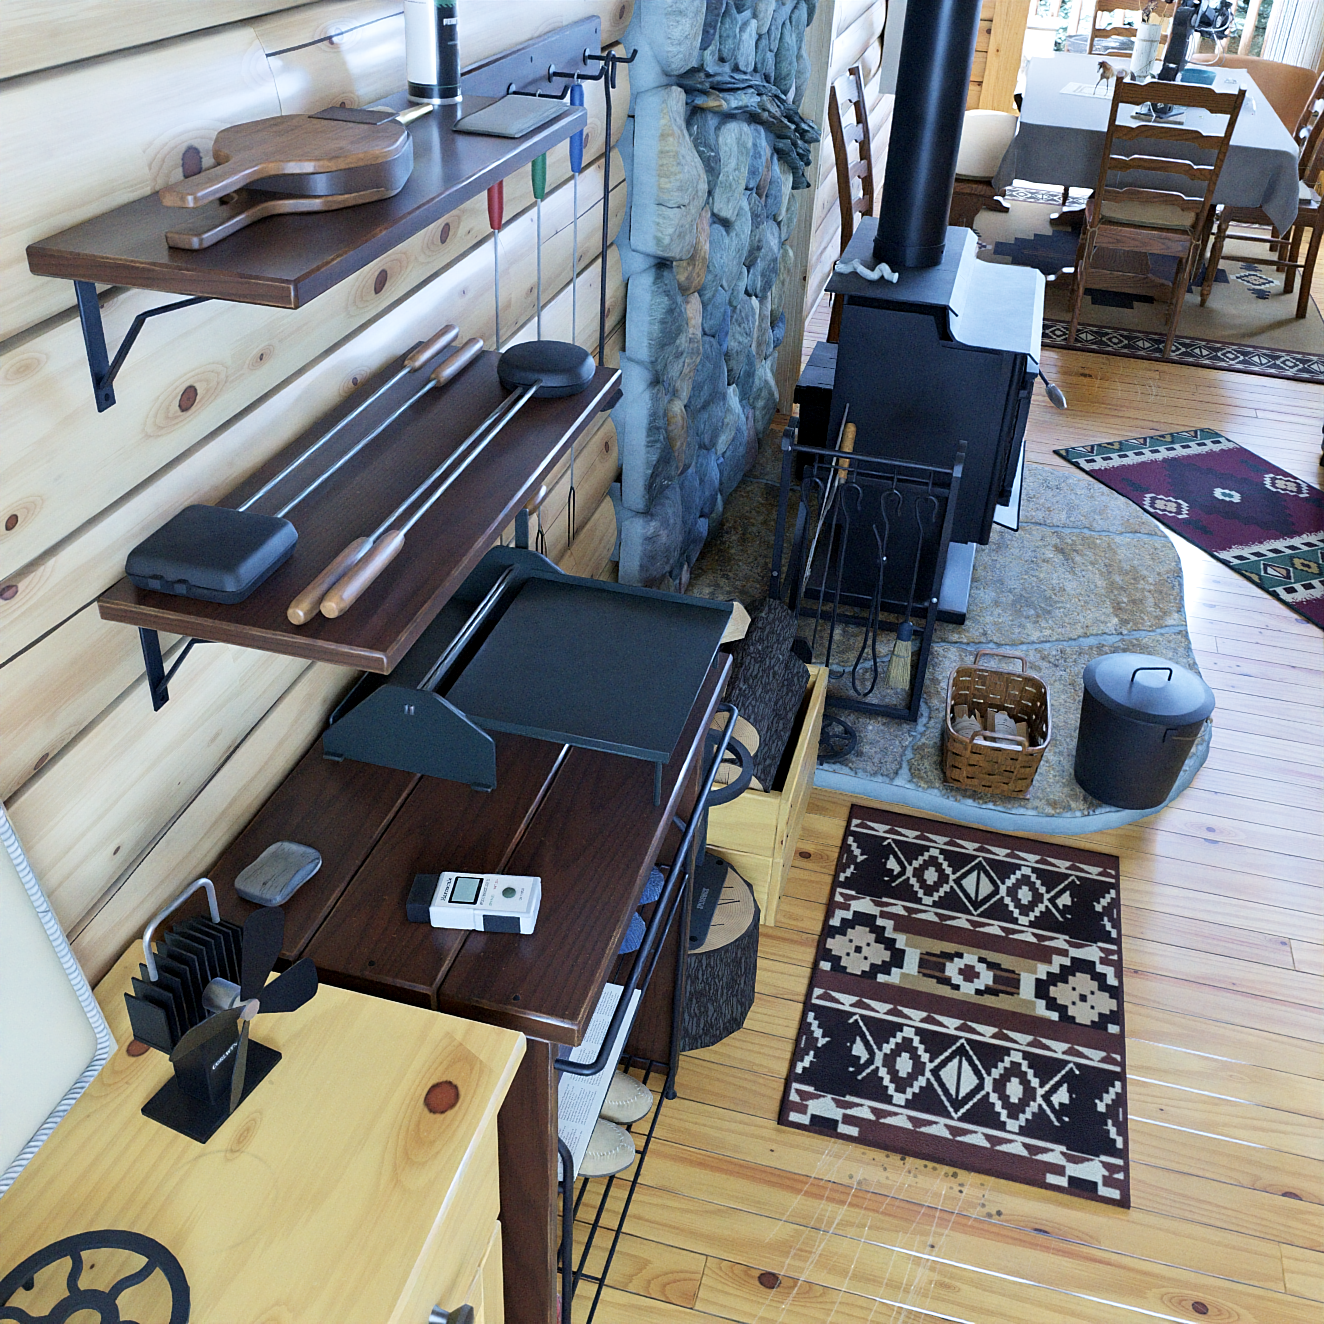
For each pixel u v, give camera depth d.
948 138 3.084
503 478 1.377
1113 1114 2.232
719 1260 1.984
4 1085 1.062
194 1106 1.134
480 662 1.629
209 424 1.318
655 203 2.543
